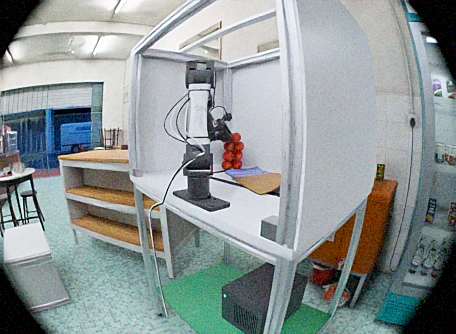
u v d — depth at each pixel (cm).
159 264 172.8
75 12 246.4
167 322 106.2
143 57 95.4
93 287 125.9
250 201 63.7
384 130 133.0
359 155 53.9
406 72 109.0
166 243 148.8
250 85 118.0
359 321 89.6
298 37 30.6
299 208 34.4
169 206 72.1
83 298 110.2
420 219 69.0
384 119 131.7
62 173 172.1
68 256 158.1
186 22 318.8
